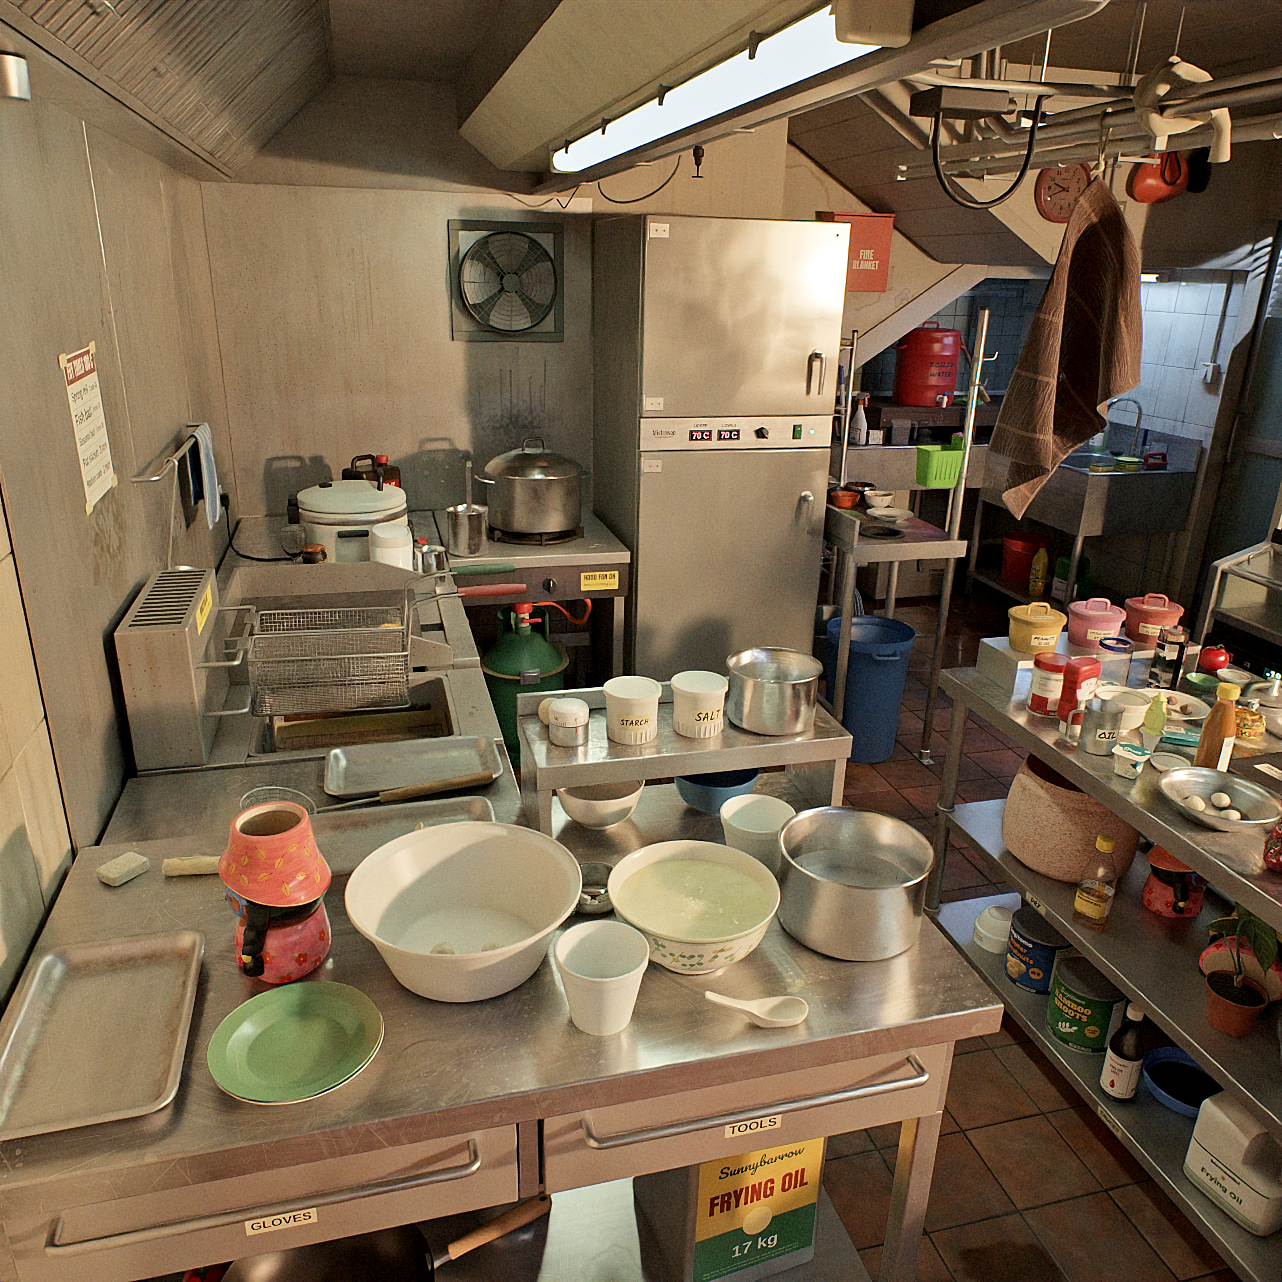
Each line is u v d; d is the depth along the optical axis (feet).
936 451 11.095
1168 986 6.513
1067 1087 7.636
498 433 12.830
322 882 4.191
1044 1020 7.654
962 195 13.508
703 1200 4.888
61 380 5.440
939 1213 6.581
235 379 11.821
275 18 7.047
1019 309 19.857
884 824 4.780
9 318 4.696
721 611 11.812
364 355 12.097
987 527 21.404
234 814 5.730
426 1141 3.718
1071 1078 7.178
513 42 7.461
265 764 6.351
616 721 5.075
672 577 11.500
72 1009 3.982
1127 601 8.279
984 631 17.438
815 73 4.411
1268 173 14.421
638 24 5.288
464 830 4.670
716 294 10.517
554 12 6.004
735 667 5.470
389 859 4.463
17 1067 3.670
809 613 12.130
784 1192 5.089
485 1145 3.798
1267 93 4.693
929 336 17.690
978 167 11.203
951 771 8.441
